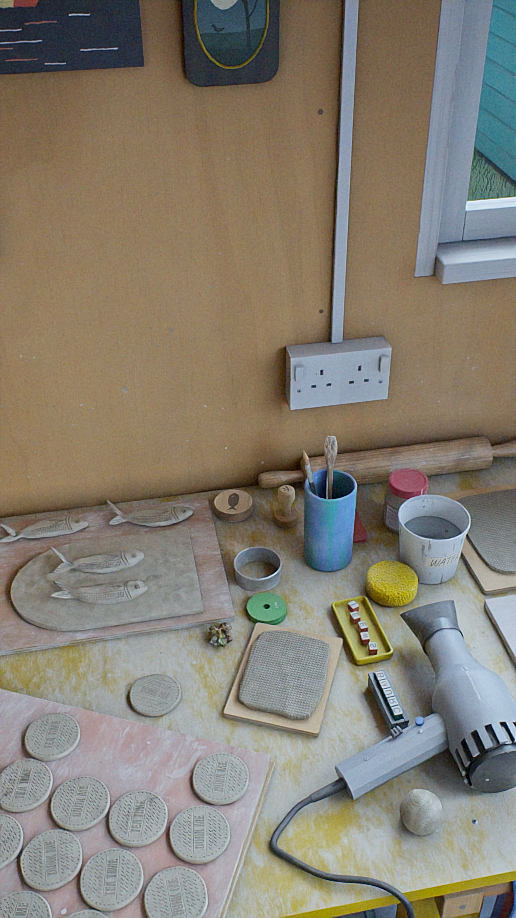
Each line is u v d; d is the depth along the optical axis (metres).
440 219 1.262
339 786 0.980
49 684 1.122
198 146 1.111
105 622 1.181
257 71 1.060
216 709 1.088
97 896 0.882
